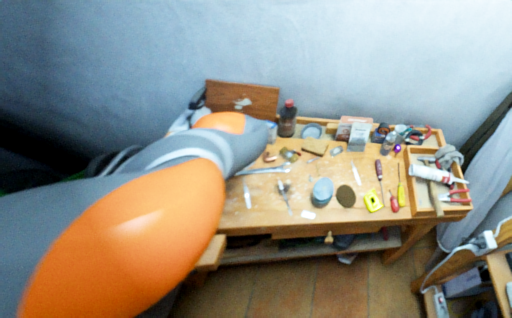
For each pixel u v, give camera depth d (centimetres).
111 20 77.2
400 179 107.3
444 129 148.6
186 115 96.4
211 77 96.9
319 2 83.8
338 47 97.4
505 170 122.6
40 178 86.1
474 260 96.8
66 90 90.5
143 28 80.3
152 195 21.7
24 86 87.2
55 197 19.4
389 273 141.8
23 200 19.0
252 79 100.7
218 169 31.9
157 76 92.9
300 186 91.0
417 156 119.6
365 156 110.6
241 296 115.3
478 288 112.7
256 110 106.4
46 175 87.8
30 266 16.2
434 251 159.2
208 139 39.2
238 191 83.0
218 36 86.0
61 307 16.2
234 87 100.0
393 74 111.9
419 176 102.2
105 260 17.8
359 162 107.2
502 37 107.6
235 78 99.0
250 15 83.0
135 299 18.7
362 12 89.1
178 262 21.1
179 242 21.2
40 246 16.8
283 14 84.7
